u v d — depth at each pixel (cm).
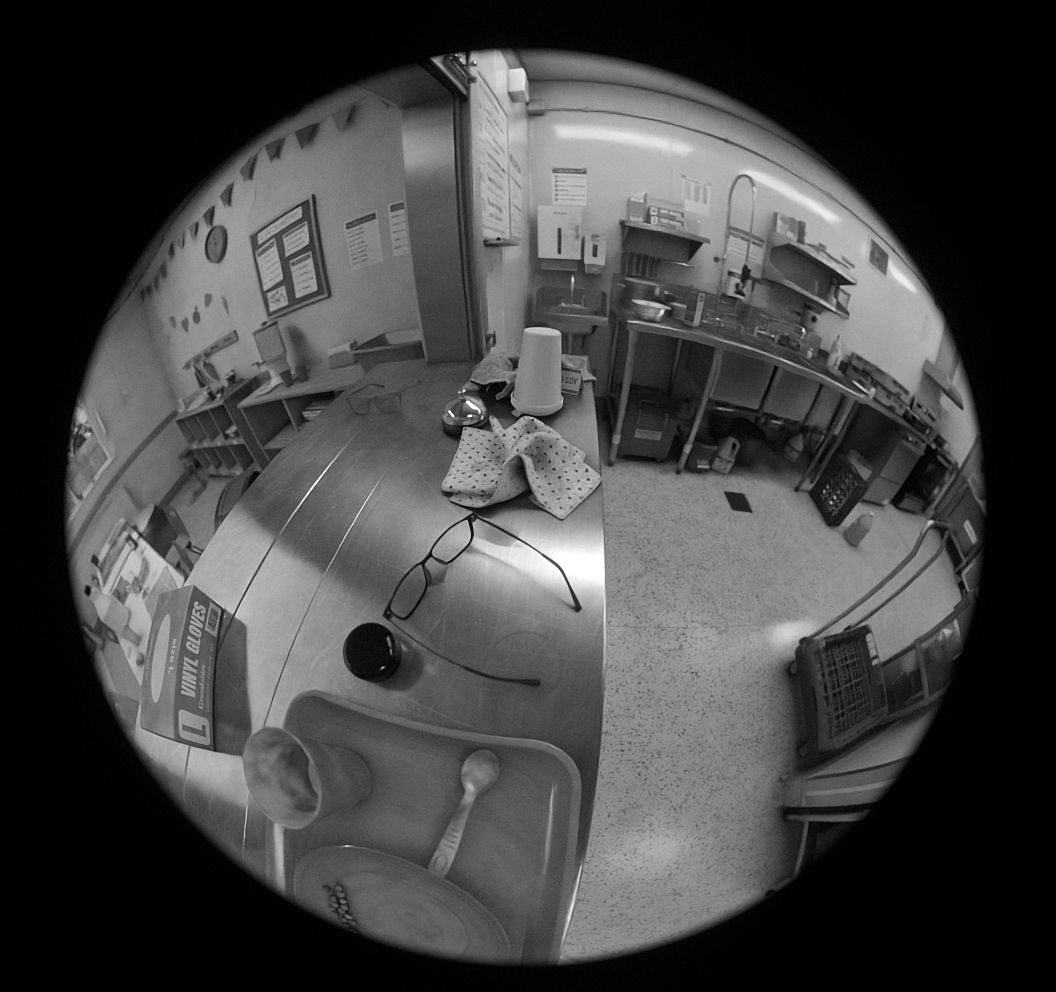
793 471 183.9
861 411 147.2
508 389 53.4
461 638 25.4
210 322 111.3
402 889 7.8
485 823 13.7
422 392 60.7
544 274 156.0
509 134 54.6
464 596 28.4
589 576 29.7
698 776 66.8
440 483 39.8
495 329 94.5
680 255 127.8
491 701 21.5
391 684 22.0
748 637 103.1
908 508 140.3
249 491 40.5
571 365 56.5
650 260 130.9
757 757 65.3
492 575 30.1
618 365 196.9
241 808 8.6
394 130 46.2
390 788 15.1
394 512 36.3
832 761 44.3
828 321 117.0
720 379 130.2
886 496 142.5
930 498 120.9
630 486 171.2
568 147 84.6
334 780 10.7
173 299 82.0
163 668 12.1
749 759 65.8
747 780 59.6
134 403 104.8
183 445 191.1
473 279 60.6
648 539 144.3
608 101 49.6
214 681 17.9
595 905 33.0
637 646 107.5
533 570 30.4
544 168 98.7
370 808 13.4
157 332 98.7
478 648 24.8
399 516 35.8
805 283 105.9
